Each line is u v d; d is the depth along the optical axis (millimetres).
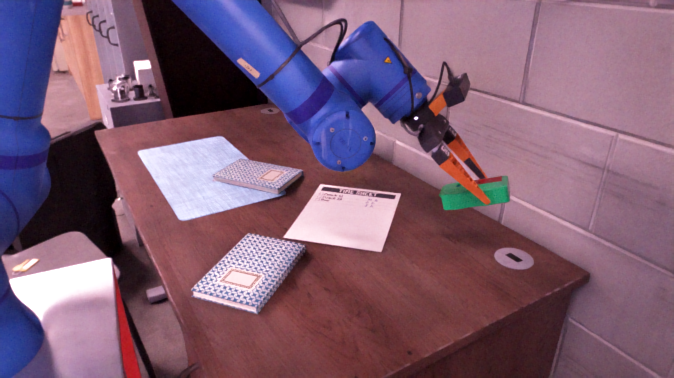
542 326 929
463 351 809
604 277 908
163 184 1286
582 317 971
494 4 980
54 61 5782
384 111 862
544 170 969
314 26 1628
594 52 825
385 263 956
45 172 924
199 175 1338
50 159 1829
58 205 1910
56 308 886
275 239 1008
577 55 853
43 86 789
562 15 860
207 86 2068
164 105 2035
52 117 4281
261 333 781
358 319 810
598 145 858
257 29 654
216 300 849
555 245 987
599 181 873
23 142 789
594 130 858
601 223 888
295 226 1085
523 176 1017
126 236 2458
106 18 2663
